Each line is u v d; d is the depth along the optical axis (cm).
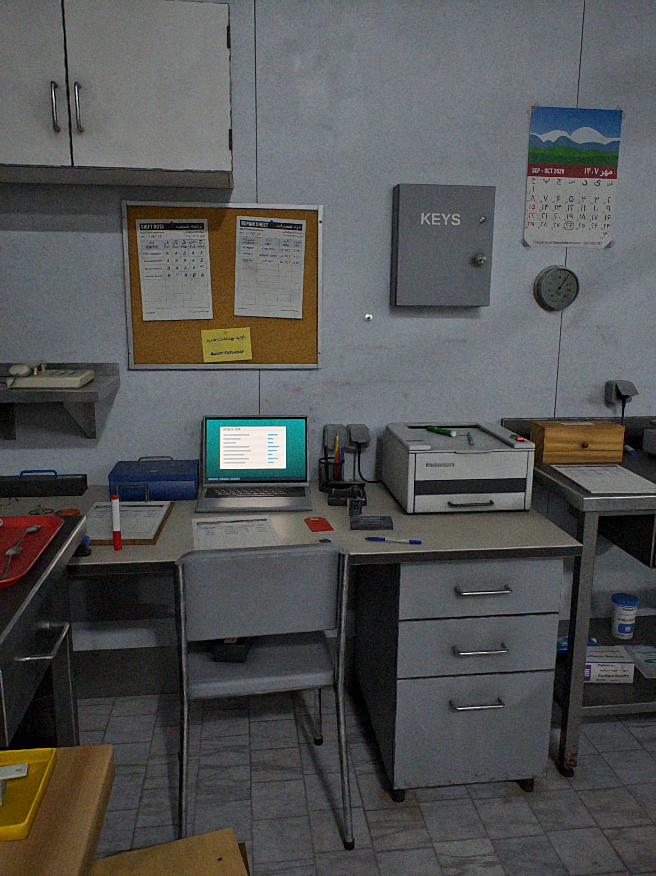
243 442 227.4
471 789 204.3
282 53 214.0
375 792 202.7
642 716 240.5
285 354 230.6
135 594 237.5
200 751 219.9
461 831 188.3
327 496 222.2
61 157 182.7
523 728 194.0
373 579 215.3
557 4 221.2
